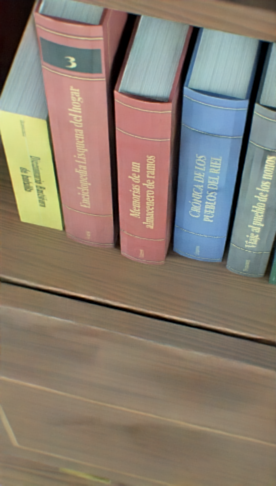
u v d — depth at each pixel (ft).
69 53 1.775
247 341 2.372
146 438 3.158
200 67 1.871
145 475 3.620
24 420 3.344
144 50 1.887
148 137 1.934
